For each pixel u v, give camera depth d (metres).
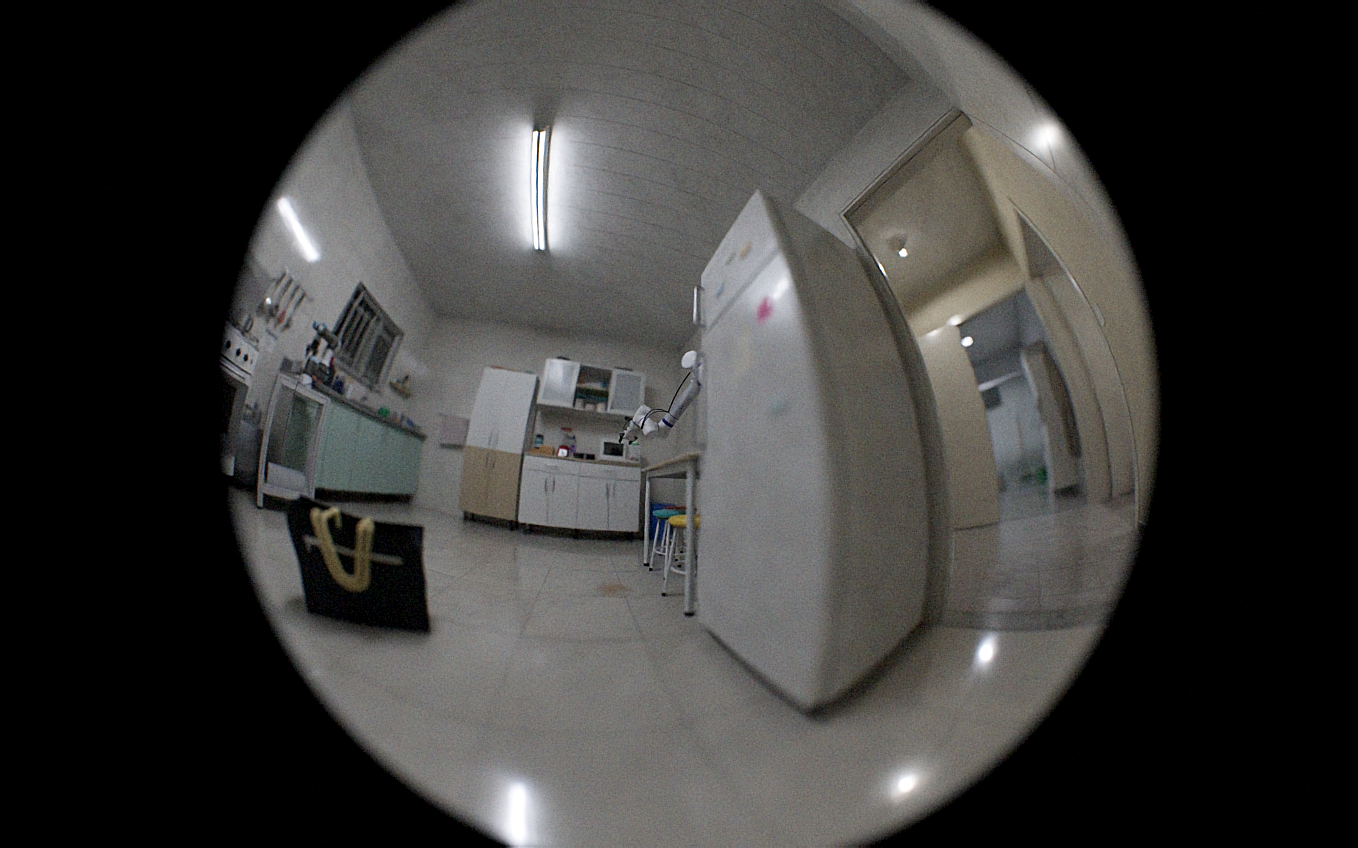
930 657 0.305
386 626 0.228
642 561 1.816
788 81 0.636
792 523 0.492
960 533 1.297
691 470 1.134
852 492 0.454
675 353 3.915
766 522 0.571
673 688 0.438
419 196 0.948
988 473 1.296
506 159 1.024
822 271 0.704
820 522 0.424
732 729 0.278
